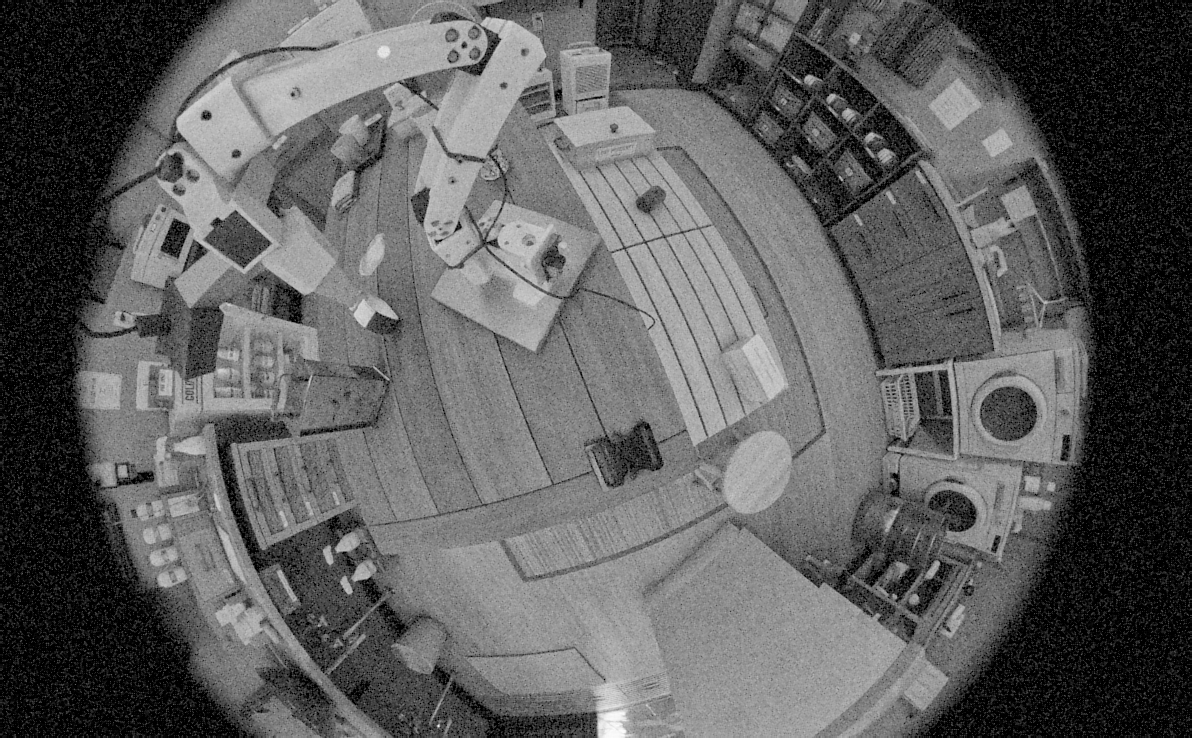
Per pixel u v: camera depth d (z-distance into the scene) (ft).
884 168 1.693
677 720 1.939
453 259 0.574
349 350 0.896
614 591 2.807
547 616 2.721
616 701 2.238
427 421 0.857
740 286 1.961
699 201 3.667
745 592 1.702
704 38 2.631
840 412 3.143
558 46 2.730
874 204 2.157
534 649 2.572
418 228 0.977
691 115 4.105
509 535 0.796
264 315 1.730
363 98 1.647
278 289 2.889
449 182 0.360
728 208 3.659
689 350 1.883
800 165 3.657
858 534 2.549
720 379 1.851
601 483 0.799
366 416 0.807
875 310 2.986
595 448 0.847
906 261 1.976
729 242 3.554
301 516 1.525
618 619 2.707
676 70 4.429
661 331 1.904
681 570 2.758
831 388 3.208
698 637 1.555
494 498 0.818
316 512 1.765
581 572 2.868
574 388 0.875
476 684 2.286
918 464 2.008
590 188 2.117
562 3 1.760
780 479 1.725
